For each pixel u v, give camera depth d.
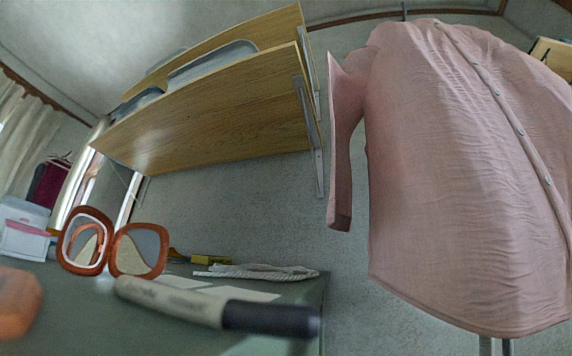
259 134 0.555
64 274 0.078
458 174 0.130
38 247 0.077
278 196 0.591
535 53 0.346
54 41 0.834
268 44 0.558
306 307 0.068
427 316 0.332
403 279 0.143
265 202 0.596
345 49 0.860
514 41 0.564
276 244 0.523
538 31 0.460
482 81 0.174
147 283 0.083
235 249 0.555
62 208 1.103
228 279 0.224
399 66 0.202
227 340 0.062
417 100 0.175
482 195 0.114
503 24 0.641
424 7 0.902
